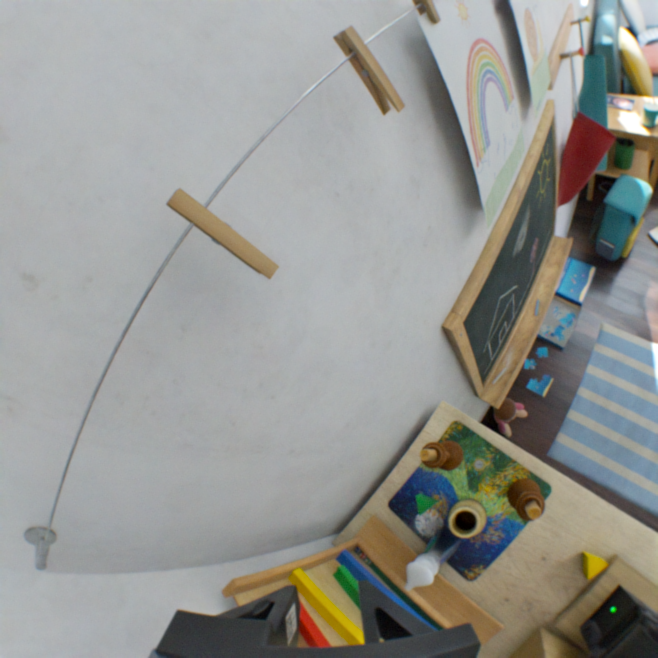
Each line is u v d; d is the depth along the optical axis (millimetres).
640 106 653
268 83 144
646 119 596
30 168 87
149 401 182
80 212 114
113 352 128
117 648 129
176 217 150
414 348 405
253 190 173
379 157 226
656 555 171
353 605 314
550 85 429
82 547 173
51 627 106
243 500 297
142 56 95
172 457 212
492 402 801
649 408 709
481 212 392
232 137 149
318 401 307
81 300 131
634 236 844
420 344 413
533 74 313
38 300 113
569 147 636
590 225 1161
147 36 90
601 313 1001
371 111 200
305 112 169
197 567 298
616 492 674
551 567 271
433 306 394
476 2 172
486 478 410
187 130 131
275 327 231
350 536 499
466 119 235
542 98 369
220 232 136
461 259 400
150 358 172
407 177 258
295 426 300
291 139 173
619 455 730
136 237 139
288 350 249
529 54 283
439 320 426
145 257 147
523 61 331
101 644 123
